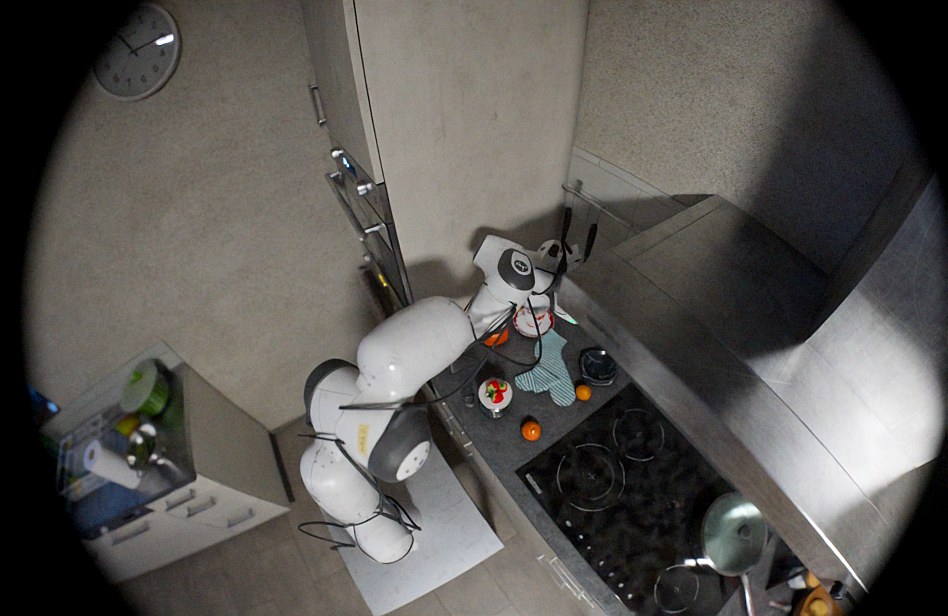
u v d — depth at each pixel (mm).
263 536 1363
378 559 504
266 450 1554
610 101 701
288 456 1716
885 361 220
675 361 322
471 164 744
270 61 696
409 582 725
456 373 1116
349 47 417
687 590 611
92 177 495
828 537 169
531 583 1307
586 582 673
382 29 423
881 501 170
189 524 964
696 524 714
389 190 667
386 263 943
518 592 1277
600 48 629
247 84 700
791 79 330
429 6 430
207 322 1109
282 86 777
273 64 709
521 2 500
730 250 455
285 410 1749
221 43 559
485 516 1553
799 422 258
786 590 528
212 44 543
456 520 857
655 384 343
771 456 240
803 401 274
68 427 725
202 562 1161
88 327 694
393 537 524
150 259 796
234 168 849
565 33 604
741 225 510
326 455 396
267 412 1661
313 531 1433
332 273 1396
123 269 729
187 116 633
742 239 479
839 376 289
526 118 733
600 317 383
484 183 806
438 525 845
